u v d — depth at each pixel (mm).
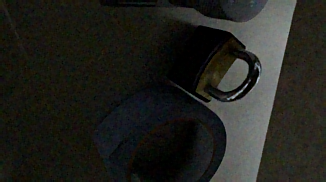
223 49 180
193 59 197
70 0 166
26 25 160
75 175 219
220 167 305
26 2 156
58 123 194
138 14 189
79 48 180
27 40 164
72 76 185
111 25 183
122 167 181
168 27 204
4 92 170
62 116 193
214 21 221
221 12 112
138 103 196
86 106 199
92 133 210
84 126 205
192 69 192
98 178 231
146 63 207
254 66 157
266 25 249
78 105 196
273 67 278
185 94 213
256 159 332
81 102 196
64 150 205
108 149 176
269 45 262
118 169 180
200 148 235
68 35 173
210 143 219
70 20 170
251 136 308
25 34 162
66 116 195
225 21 226
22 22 159
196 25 215
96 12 176
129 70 203
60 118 193
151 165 254
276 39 263
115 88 204
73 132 203
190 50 206
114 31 186
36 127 188
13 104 175
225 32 181
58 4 164
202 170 226
